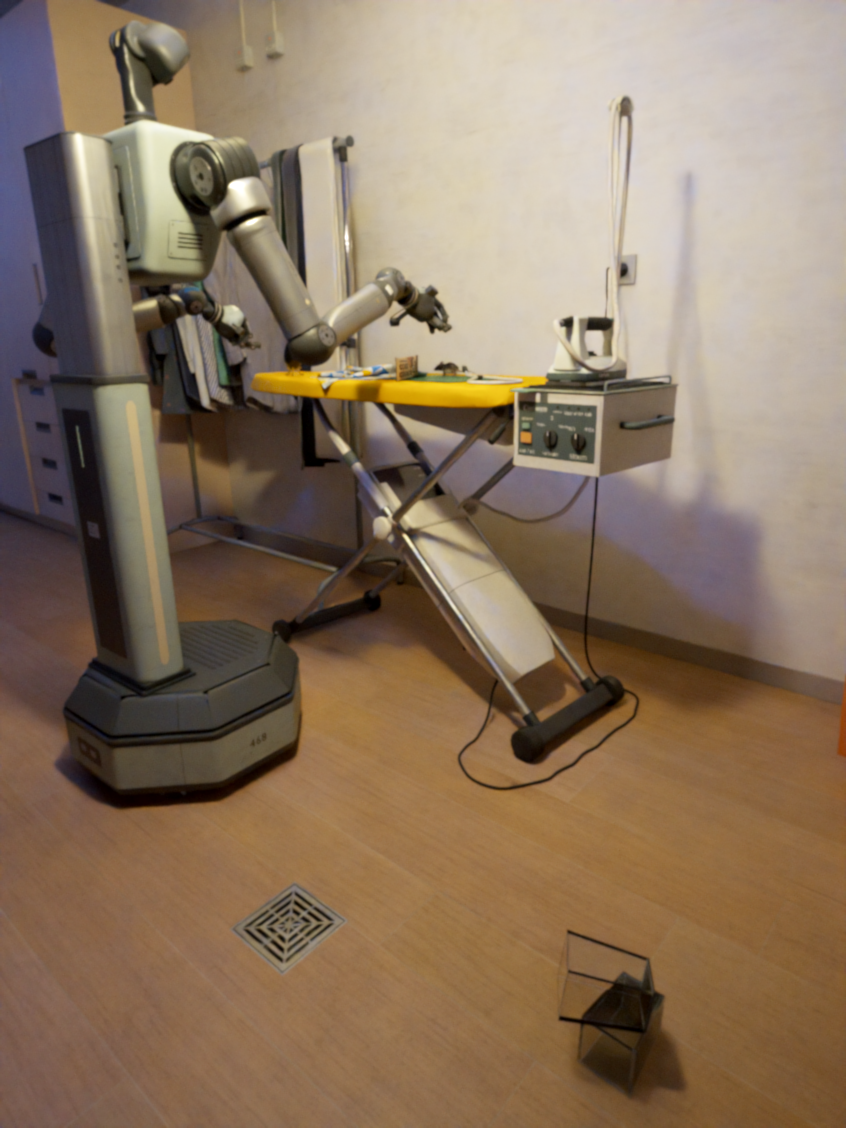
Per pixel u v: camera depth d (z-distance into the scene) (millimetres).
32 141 2998
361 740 1833
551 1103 958
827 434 1839
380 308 1629
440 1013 1089
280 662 1761
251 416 3435
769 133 1768
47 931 1253
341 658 2306
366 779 1670
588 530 2366
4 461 4083
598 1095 967
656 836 1464
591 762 1722
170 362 2962
